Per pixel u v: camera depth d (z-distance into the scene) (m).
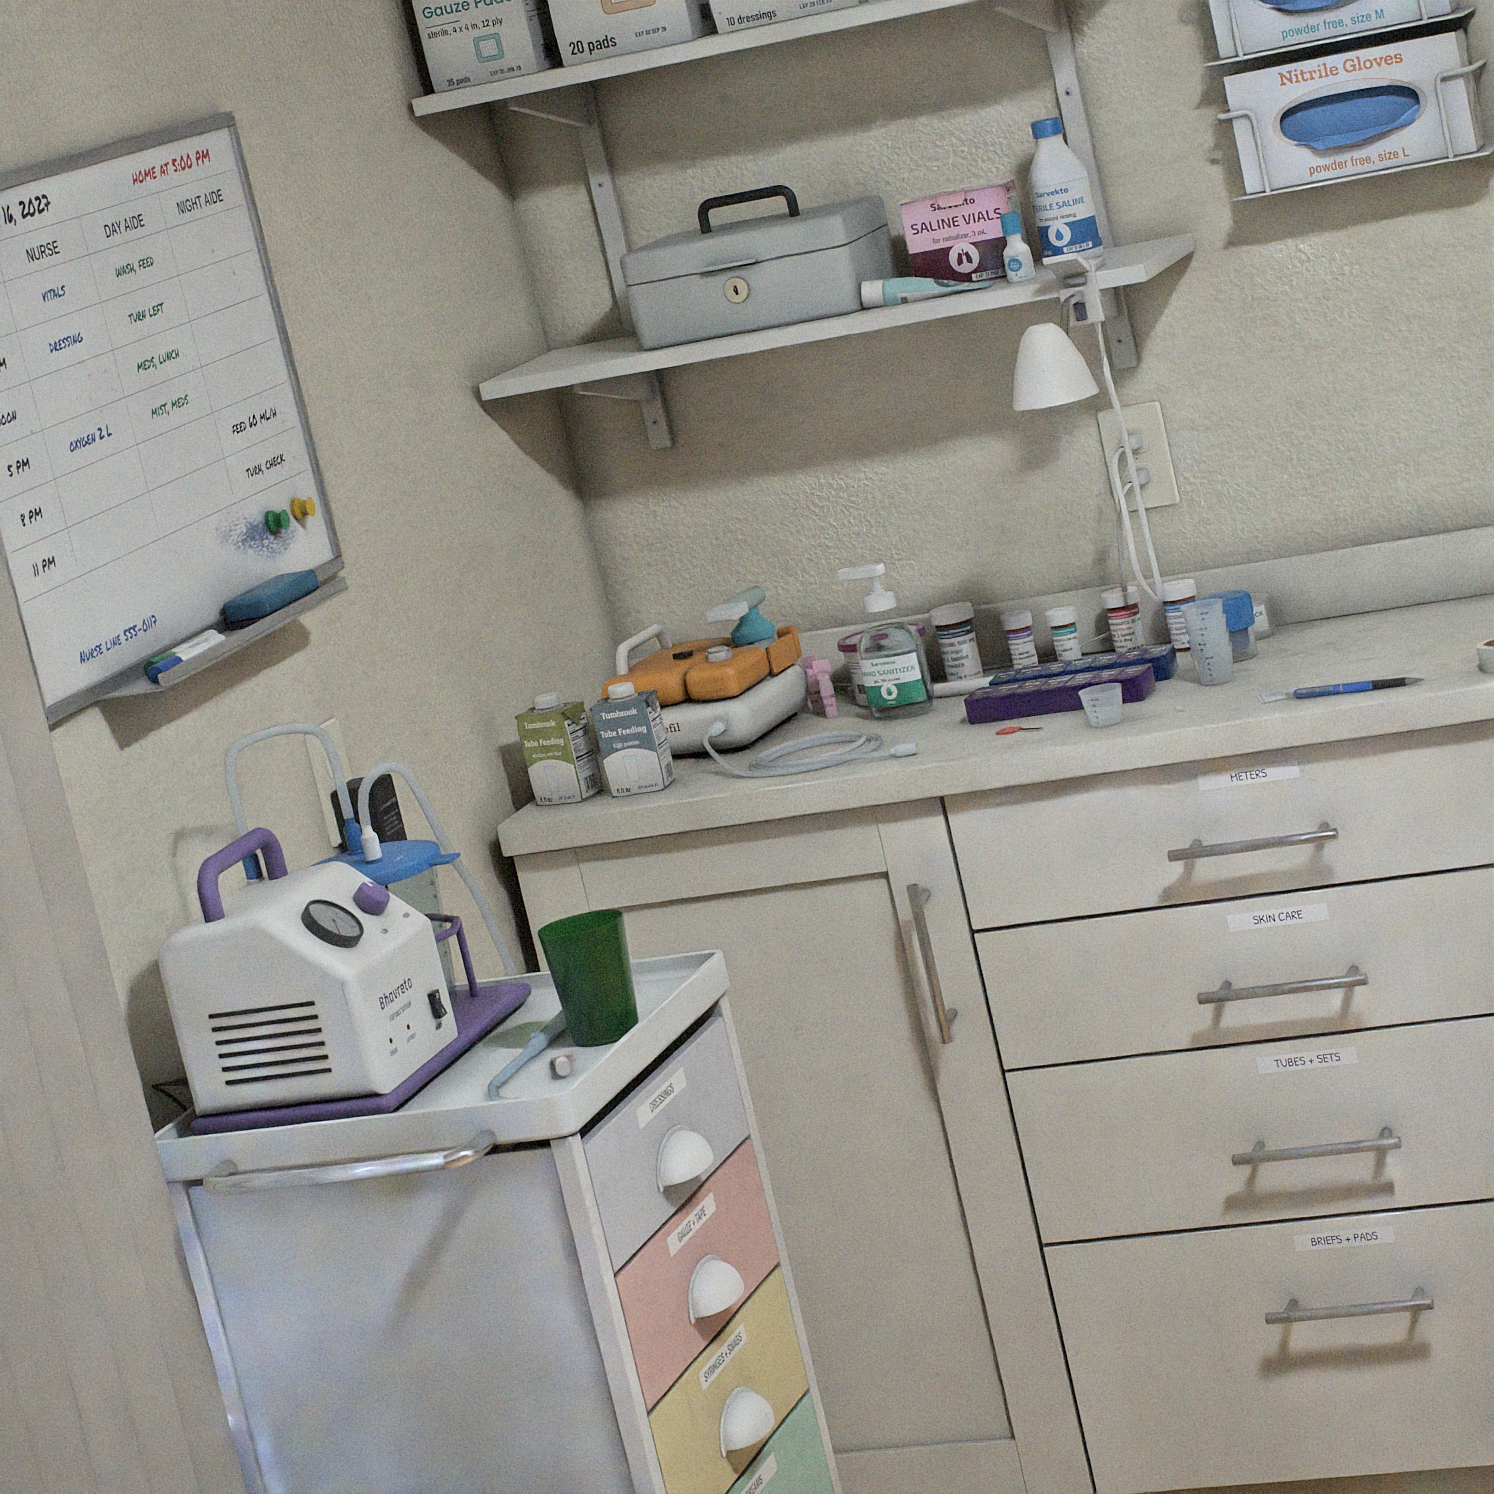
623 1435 3.666
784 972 4.499
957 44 4.659
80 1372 3.537
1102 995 4.388
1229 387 4.662
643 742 4.515
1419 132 4.451
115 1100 3.648
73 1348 3.533
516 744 4.662
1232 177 4.604
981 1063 4.448
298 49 4.405
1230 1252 4.416
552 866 4.542
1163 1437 4.491
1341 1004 4.313
